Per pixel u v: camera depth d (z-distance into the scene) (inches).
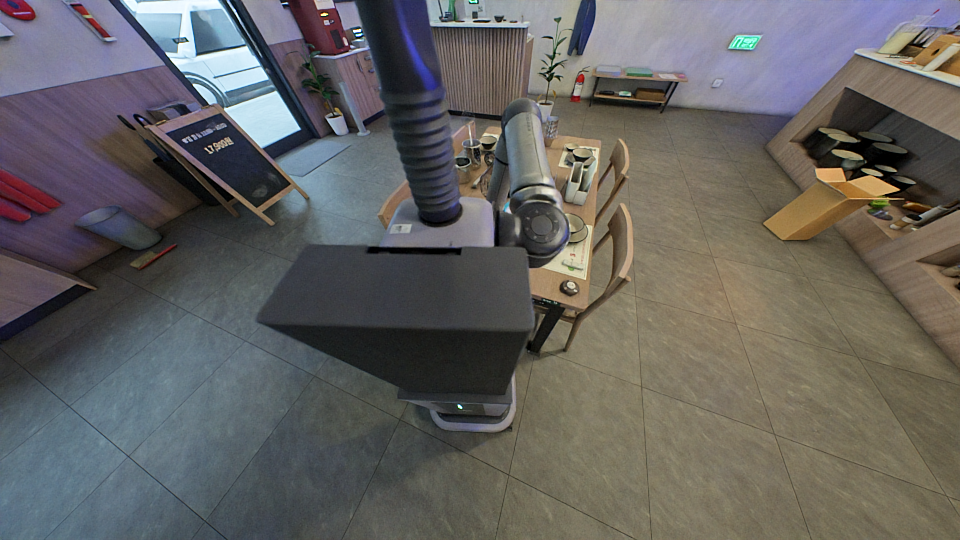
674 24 122.42
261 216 78.91
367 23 6.28
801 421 43.03
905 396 45.15
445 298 7.18
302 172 105.30
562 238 13.39
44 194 61.68
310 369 50.94
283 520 36.55
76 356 54.00
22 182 58.77
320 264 8.18
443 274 7.77
